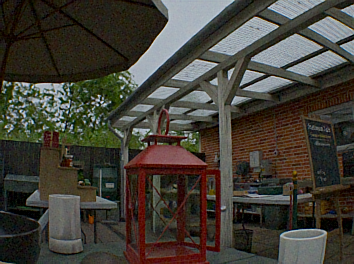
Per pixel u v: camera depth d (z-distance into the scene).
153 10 1.851
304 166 4.585
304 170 4.576
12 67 2.623
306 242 0.298
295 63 3.294
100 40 2.391
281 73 3.460
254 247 3.331
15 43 2.343
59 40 2.418
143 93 4.388
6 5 1.860
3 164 5.314
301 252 0.298
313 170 2.081
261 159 5.619
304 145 4.632
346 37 2.489
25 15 2.080
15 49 2.413
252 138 5.995
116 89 21.889
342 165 3.477
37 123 20.768
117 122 6.414
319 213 1.983
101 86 20.646
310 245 0.296
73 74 2.873
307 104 4.620
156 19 1.927
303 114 4.700
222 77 2.970
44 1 1.955
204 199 0.540
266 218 4.631
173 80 3.842
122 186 6.127
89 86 20.699
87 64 2.705
